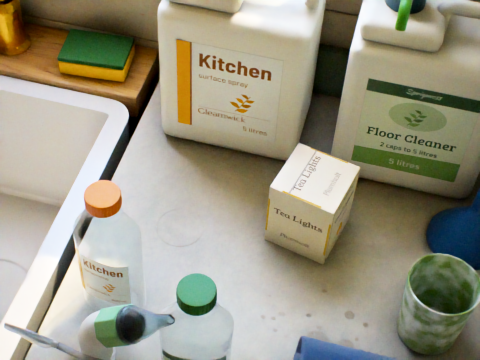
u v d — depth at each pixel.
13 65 1.200
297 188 0.950
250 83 1.011
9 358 0.909
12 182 1.338
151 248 1.011
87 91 1.181
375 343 0.936
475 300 0.884
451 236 1.000
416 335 0.905
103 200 0.812
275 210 0.974
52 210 1.335
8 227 1.310
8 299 1.224
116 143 1.123
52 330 0.933
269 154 1.095
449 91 0.940
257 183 1.084
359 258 1.012
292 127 1.052
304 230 0.973
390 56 0.931
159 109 1.166
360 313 0.961
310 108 1.178
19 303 0.954
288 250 1.016
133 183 1.077
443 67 0.922
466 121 0.965
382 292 0.981
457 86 0.932
